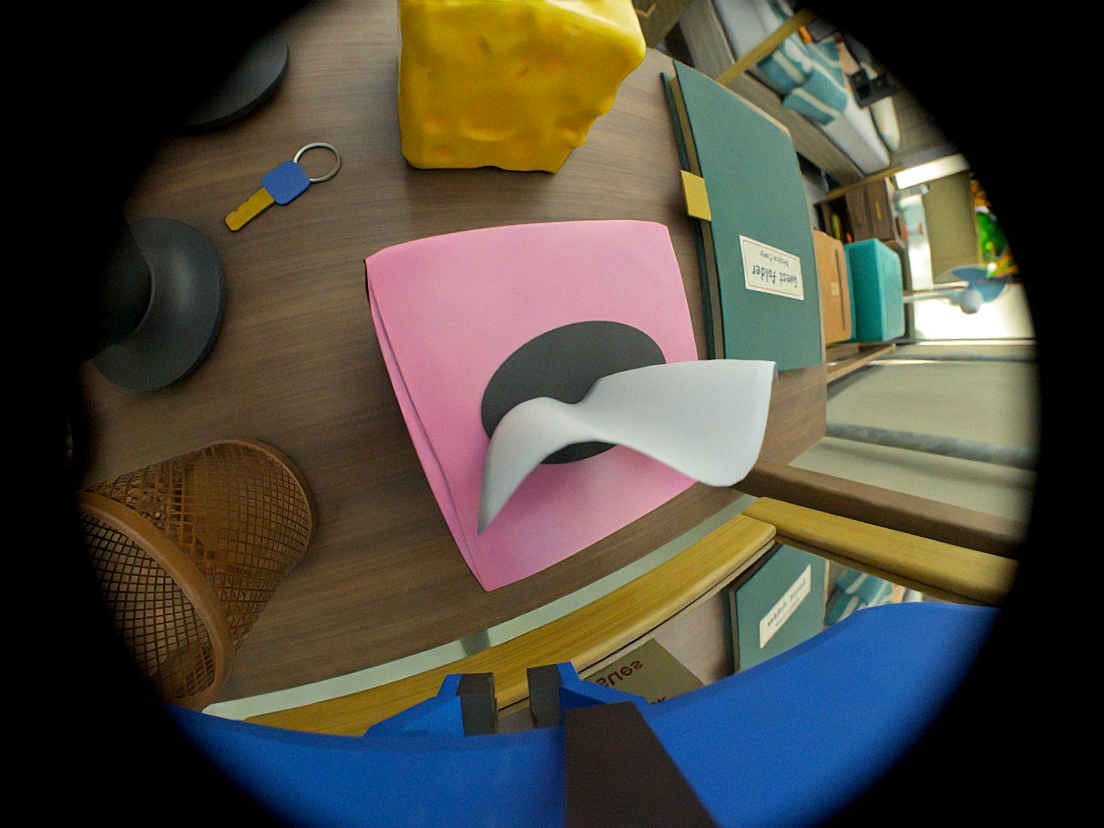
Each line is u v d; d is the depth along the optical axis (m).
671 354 0.109
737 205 0.215
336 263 0.129
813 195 1.693
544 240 0.084
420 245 0.070
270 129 0.098
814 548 0.153
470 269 0.077
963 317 1.247
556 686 0.065
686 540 0.341
